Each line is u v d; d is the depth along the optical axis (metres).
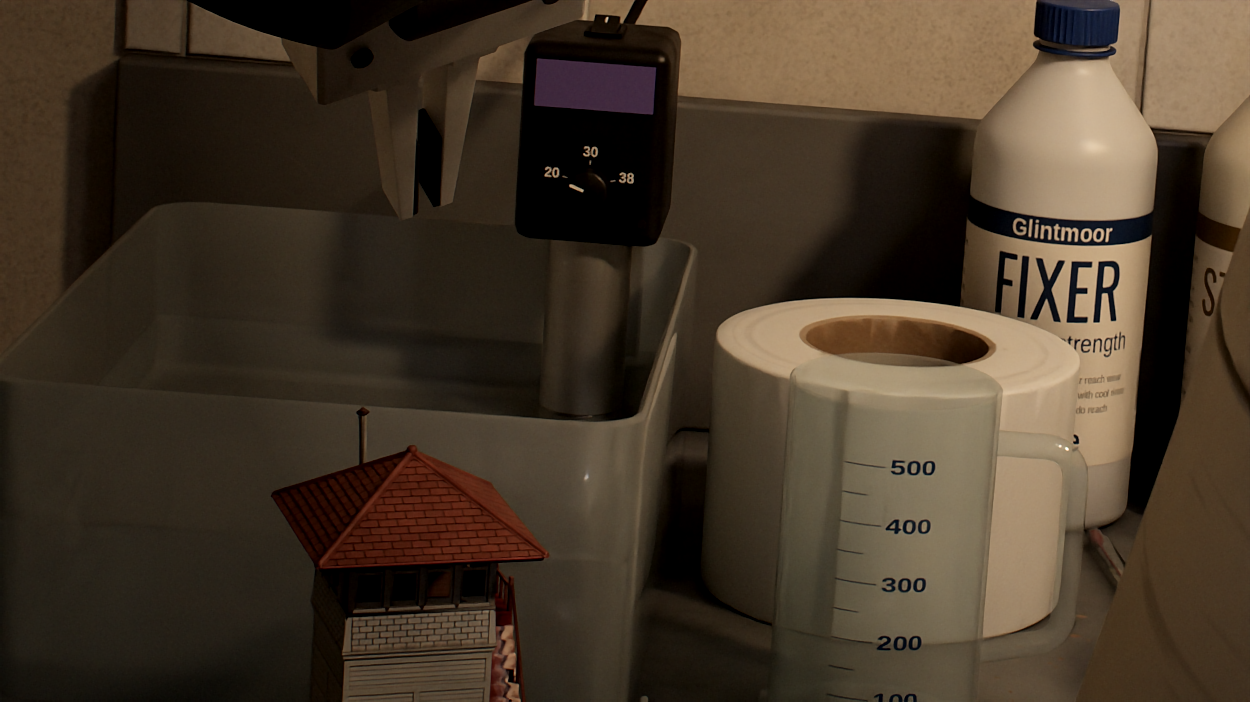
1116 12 1.597
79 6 1.701
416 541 1.167
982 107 1.718
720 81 1.713
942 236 1.706
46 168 1.714
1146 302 1.713
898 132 1.697
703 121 1.694
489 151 1.694
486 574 1.187
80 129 1.711
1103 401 1.600
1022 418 1.450
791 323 1.514
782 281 1.708
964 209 1.704
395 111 0.999
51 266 1.722
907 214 1.703
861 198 1.702
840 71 1.714
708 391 1.716
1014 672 1.424
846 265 1.707
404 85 0.992
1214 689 0.396
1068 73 1.591
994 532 1.451
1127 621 0.419
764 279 1.707
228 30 1.699
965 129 1.697
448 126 1.018
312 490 1.204
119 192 1.694
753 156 1.697
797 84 1.714
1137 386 1.625
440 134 1.024
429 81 1.017
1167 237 1.708
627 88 1.488
